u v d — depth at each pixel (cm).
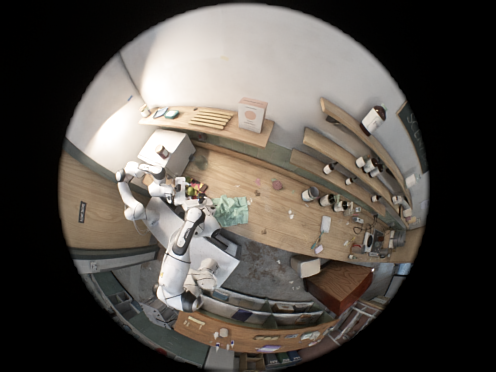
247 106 39.3
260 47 19.1
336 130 40.2
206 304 92.3
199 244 95.1
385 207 55.1
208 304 92.5
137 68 21.5
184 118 56.7
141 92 46.5
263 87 38.1
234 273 150.7
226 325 54.0
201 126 53.8
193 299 28.0
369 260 67.3
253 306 119.8
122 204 79.6
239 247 153.2
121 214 79.0
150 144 81.0
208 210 64.9
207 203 74.5
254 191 96.5
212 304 93.0
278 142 69.7
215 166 103.1
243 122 48.9
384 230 77.2
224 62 28.9
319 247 79.3
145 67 23.9
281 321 80.0
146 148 79.8
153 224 97.4
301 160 65.2
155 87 43.8
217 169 102.2
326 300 71.4
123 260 70.8
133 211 64.6
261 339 43.3
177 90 48.0
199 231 52.9
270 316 83.7
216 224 58.8
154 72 30.6
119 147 56.1
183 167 98.1
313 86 27.6
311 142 45.5
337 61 11.4
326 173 61.1
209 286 52.4
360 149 38.7
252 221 89.3
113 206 66.4
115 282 86.3
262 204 93.3
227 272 87.5
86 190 29.5
